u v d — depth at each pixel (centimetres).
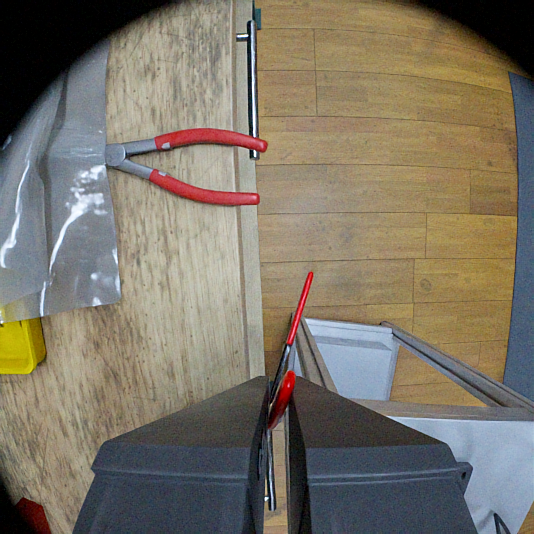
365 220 110.6
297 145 104.4
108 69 20.0
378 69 100.2
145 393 25.1
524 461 40.6
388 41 98.1
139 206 22.3
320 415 6.8
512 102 103.9
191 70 20.5
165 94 20.8
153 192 22.1
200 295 23.8
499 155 108.0
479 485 40.8
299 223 109.7
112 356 24.4
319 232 110.6
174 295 23.7
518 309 119.9
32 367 21.7
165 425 5.7
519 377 126.1
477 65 100.6
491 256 115.6
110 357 24.4
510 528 43.4
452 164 108.1
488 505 41.8
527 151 107.6
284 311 115.5
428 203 110.5
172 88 20.7
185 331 24.3
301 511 5.2
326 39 97.3
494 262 116.1
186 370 24.9
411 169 107.9
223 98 21.1
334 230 110.8
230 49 20.4
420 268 115.1
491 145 107.2
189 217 22.6
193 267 23.4
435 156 107.3
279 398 10.0
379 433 5.5
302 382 11.7
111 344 24.2
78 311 23.5
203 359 24.8
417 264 114.7
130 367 24.6
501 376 125.9
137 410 25.4
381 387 96.5
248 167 84.8
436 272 115.7
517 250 115.1
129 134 21.2
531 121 105.2
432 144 106.4
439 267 115.4
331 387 45.1
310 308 115.8
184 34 19.9
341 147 105.3
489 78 101.8
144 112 20.9
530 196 111.2
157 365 24.7
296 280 113.5
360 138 105.0
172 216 22.6
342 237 111.4
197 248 23.1
